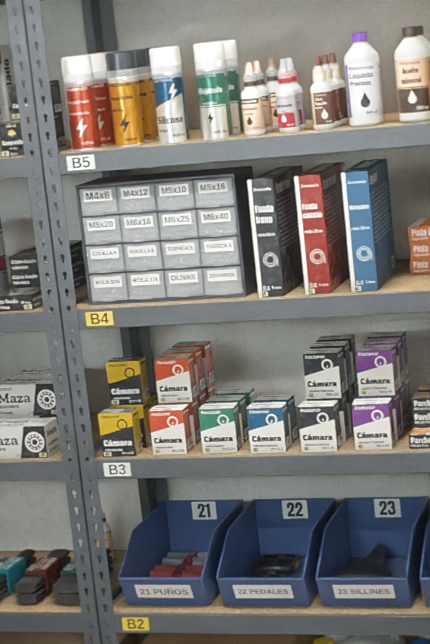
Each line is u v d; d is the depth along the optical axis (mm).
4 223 4070
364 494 3945
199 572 3792
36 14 3445
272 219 3413
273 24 3780
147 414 3683
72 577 3784
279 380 3948
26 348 4121
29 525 4218
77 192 3544
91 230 3553
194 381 3659
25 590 3783
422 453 3400
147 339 4004
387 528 3843
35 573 3841
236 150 3384
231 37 3814
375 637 3755
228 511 3949
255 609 3613
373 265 3378
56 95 3709
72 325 3566
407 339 3839
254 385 3969
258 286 3452
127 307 3522
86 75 3488
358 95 3314
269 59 3562
